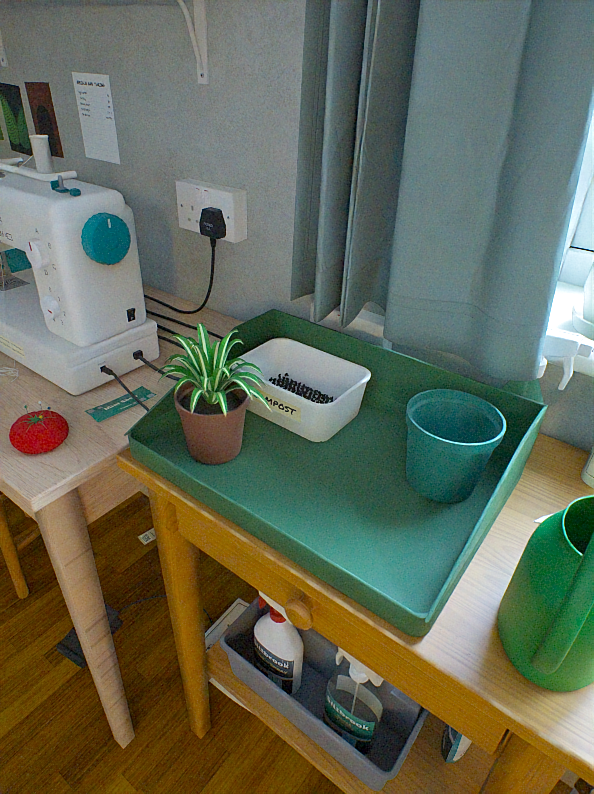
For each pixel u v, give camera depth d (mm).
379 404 770
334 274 710
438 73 503
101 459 690
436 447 572
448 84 506
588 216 812
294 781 1026
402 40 559
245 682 974
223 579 1413
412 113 531
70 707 1126
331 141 593
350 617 509
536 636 428
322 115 661
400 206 590
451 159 545
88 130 1113
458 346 661
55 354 770
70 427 744
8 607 1320
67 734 1081
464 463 579
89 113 1089
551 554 423
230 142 900
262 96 824
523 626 440
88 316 760
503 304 571
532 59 472
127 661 1215
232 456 672
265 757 1059
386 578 530
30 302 910
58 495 652
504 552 569
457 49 490
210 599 1360
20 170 780
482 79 506
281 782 1024
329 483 645
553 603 408
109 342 805
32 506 628
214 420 615
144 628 1285
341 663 936
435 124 528
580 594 361
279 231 915
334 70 554
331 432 708
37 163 774
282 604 641
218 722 1111
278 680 940
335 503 617
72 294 731
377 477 658
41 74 1132
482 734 509
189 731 1095
